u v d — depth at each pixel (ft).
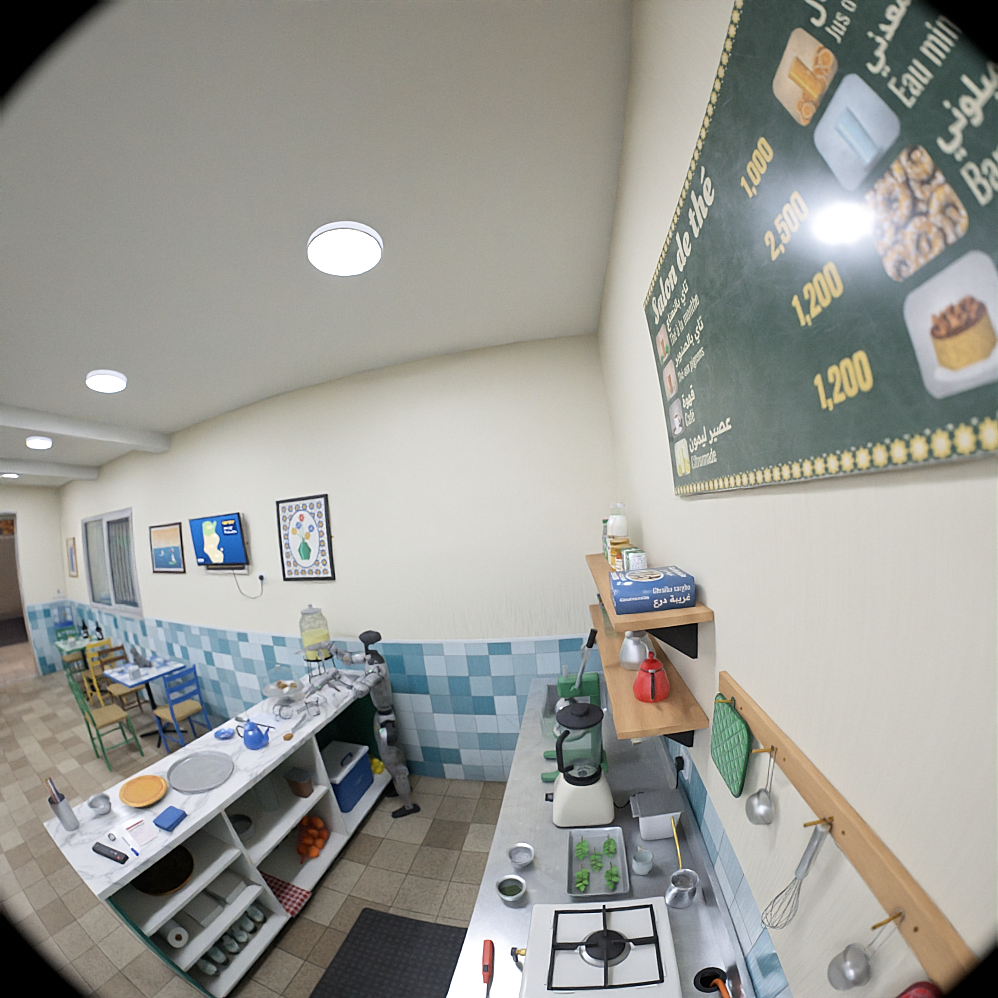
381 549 7.843
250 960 1.679
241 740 4.407
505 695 7.438
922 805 0.444
